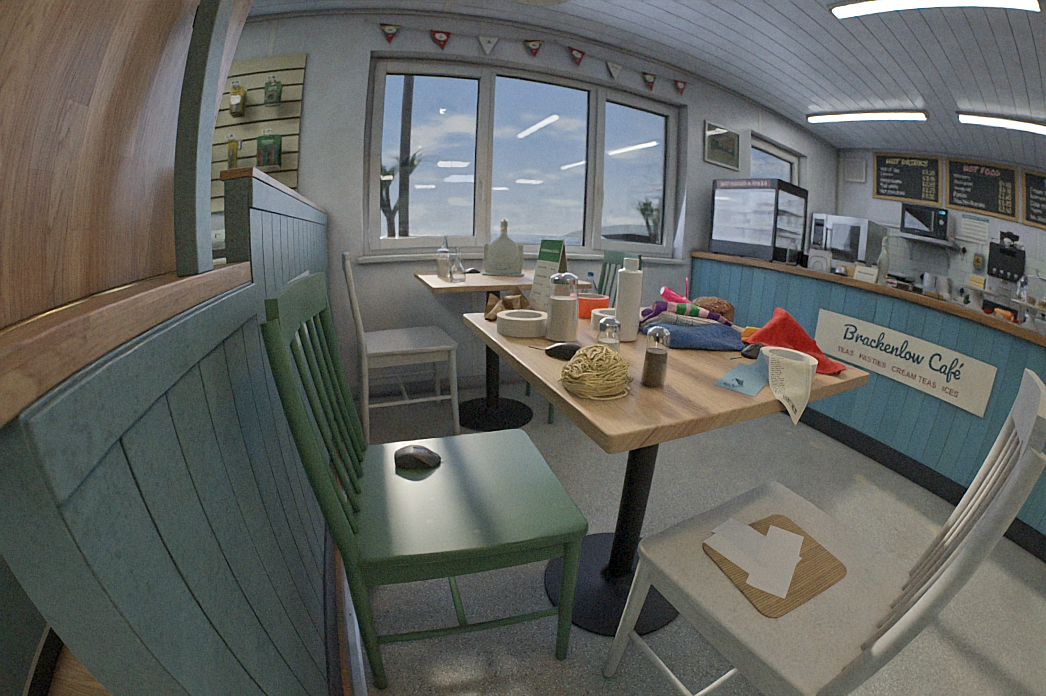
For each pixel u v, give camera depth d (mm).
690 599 538
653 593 1034
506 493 796
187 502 314
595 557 1185
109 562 161
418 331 2042
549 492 804
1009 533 858
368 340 1860
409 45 1750
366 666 776
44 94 104
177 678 186
